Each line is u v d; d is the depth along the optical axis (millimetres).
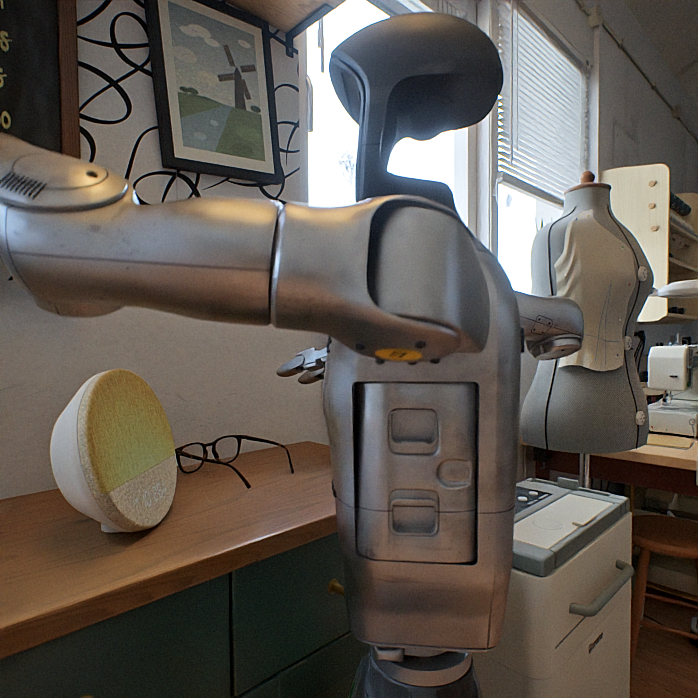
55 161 253
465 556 324
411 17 363
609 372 1163
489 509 318
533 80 1796
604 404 1138
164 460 594
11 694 371
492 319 308
